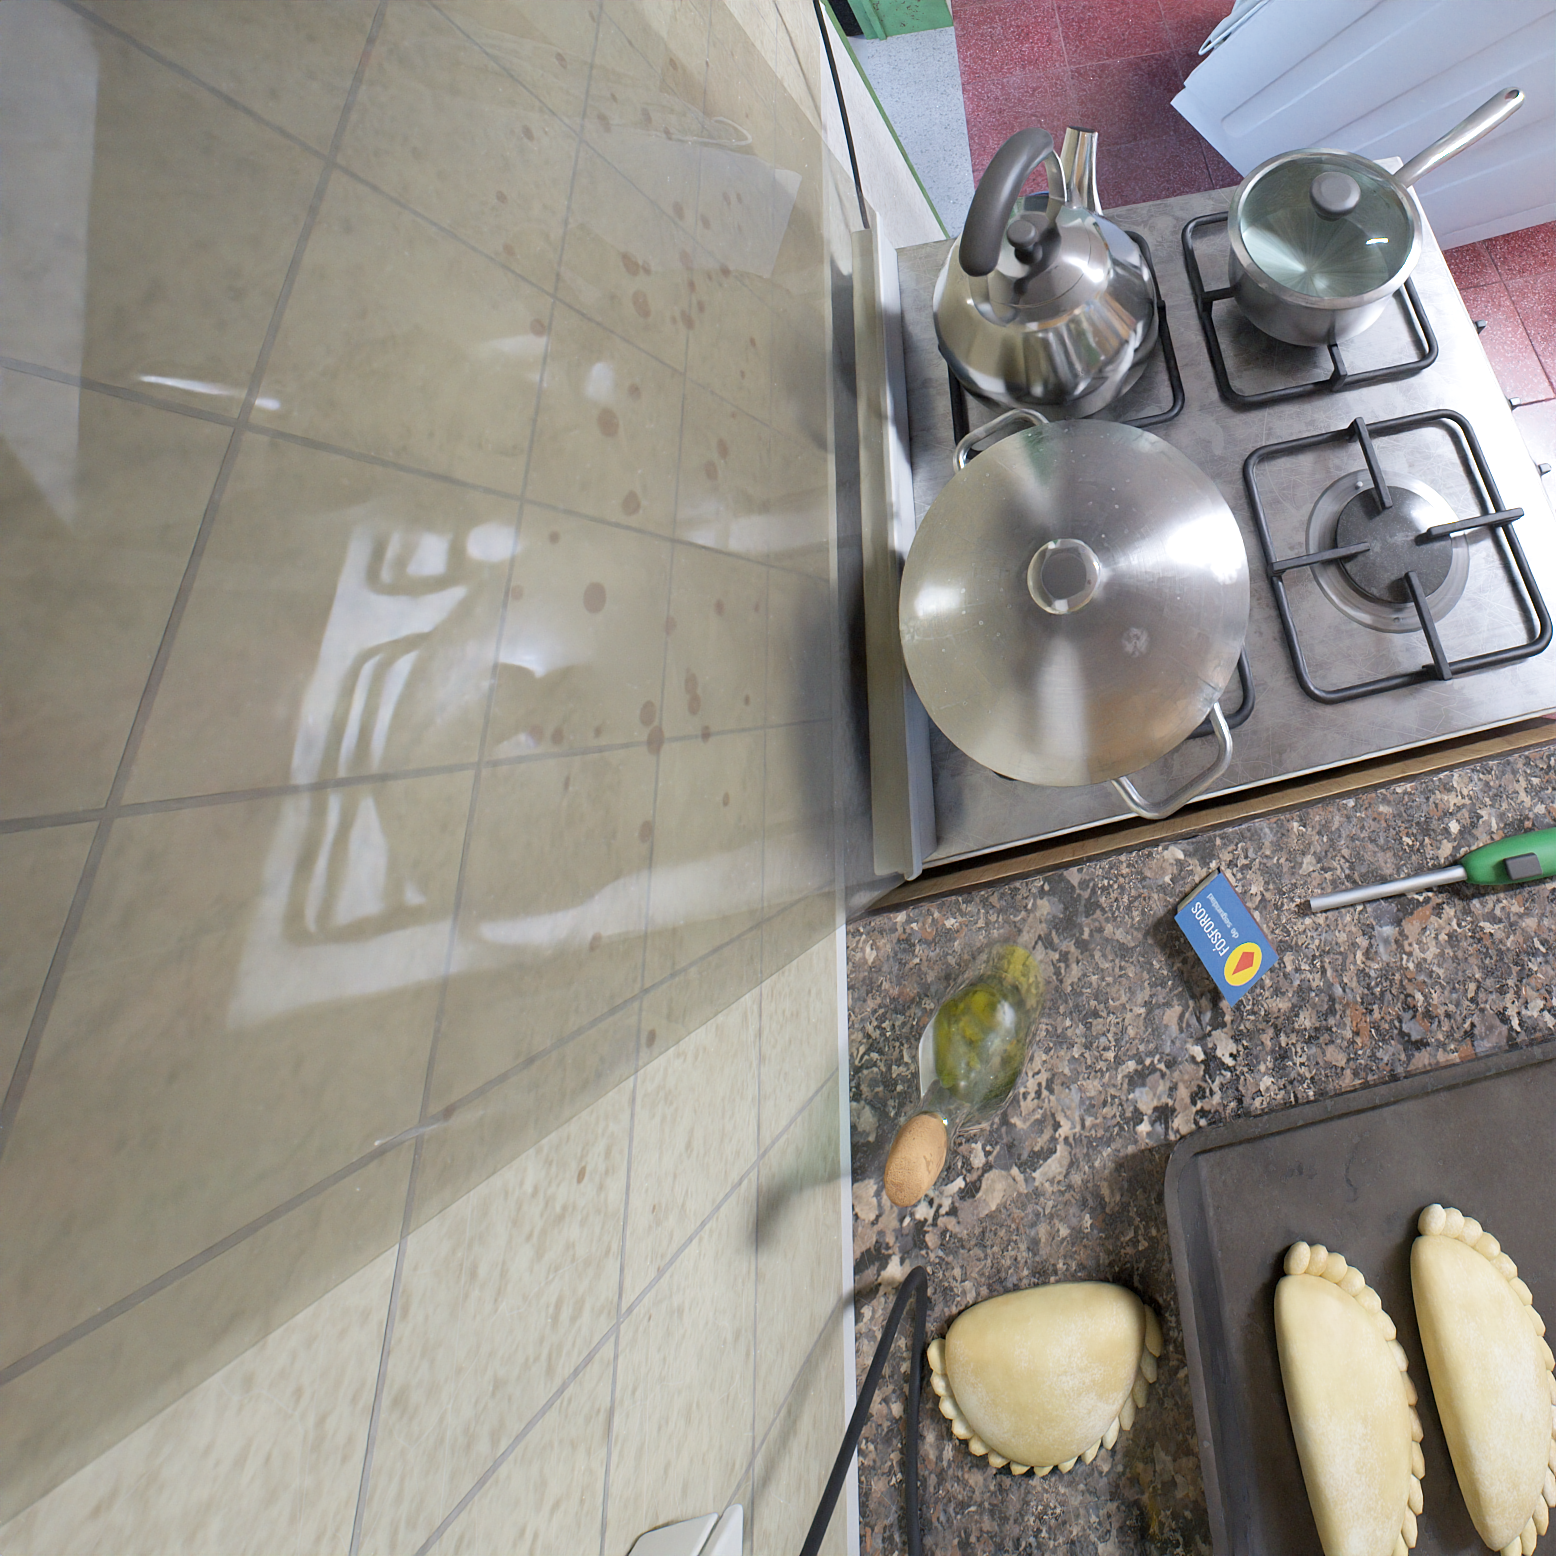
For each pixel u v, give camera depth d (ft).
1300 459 2.157
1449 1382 1.231
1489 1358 1.243
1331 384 2.199
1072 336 1.814
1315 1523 1.234
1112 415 2.223
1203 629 1.341
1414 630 1.952
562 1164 0.865
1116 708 1.280
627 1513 0.859
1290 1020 1.514
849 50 3.144
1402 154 4.390
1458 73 3.742
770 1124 1.241
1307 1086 1.471
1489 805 1.669
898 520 1.895
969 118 6.361
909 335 2.346
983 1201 1.407
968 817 1.790
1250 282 2.007
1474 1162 1.417
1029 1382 1.238
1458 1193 1.399
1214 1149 1.429
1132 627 1.316
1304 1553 1.221
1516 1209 1.389
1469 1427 1.204
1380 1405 1.234
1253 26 4.220
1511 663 1.918
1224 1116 1.454
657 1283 0.960
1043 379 1.863
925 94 6.483
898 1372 1.316
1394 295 2.384
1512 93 2.200
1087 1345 1.259
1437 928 1.576
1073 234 1.817
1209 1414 1.185
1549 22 3.276
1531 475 2.128
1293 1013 1.519
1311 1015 1.517
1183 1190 1.323
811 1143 1.341
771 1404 1.117
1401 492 2.032
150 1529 0.514
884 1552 1.231
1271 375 2.271
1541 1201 1.393
